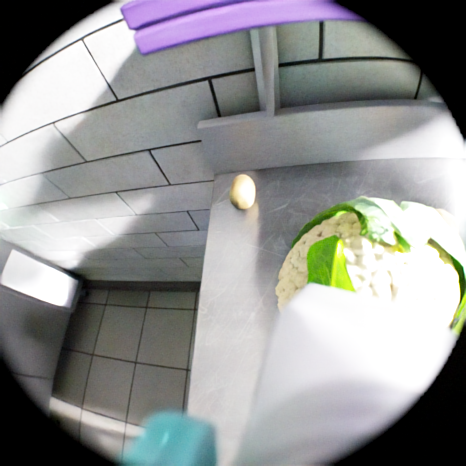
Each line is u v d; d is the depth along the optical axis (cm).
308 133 32.0
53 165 46.0
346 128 30.5
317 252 16.7
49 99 32.1
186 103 33.1
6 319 81.0
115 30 23.8
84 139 39.7
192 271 101.8
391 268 14.0
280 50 25.7
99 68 28.5
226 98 32.0
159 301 127.7
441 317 12.7
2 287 81.8
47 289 105.2
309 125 30.8
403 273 13.6
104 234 74.6
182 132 37.8
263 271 29.9
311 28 22.9
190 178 47.8
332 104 28.9
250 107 33.0
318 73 27.5
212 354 26.1
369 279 14.4
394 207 16.4
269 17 7.8
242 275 30.2
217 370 25.1
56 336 105.6
